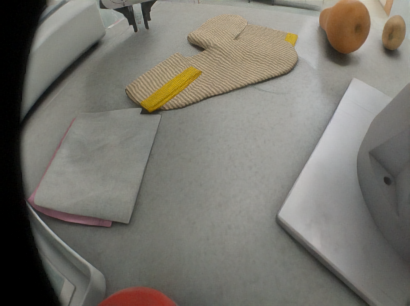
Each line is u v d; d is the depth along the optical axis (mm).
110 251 142
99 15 334
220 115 227
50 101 261
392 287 112
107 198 157
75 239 146
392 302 107
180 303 123
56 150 200
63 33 273
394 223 122
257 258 139
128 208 156
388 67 282
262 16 394
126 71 291
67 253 135
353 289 120
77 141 196
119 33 381
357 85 238
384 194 128
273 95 245
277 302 122
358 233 136
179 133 212
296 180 165
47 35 246
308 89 250
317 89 250
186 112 232
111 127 208
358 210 146
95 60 321
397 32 282
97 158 184
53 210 154
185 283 130
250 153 194
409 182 115
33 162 193
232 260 139
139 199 168
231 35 316
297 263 136
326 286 126
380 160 142
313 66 282
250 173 181
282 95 245
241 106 235
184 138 208
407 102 122
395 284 113
